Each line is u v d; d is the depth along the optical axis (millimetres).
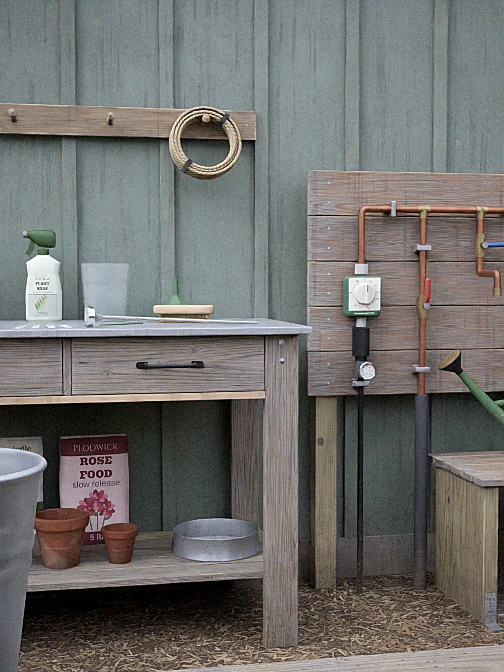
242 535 3007
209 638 2759
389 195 3142
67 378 2540
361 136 3268
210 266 3196
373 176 3128
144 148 3134
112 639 2752
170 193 3140
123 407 3168
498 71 3347
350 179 3114
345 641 2735
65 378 2540
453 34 3309
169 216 3143
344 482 3309
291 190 3233
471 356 3226
